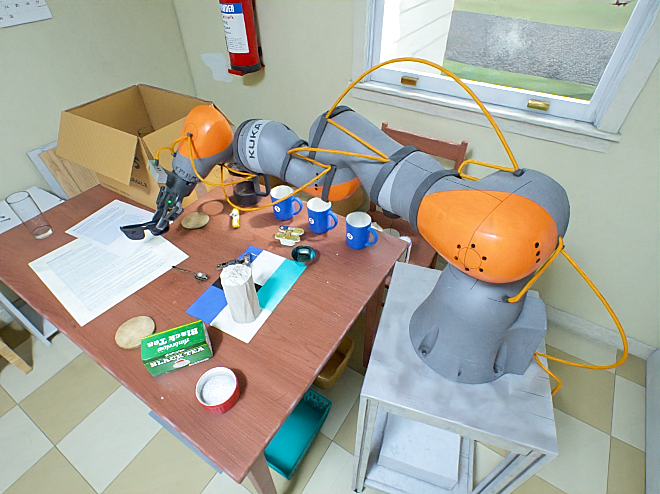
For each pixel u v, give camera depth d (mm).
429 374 801
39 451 1413
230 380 805
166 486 1320
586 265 1560
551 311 1779
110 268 1096
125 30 1829
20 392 1590
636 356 1671
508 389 773
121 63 1870
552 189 561
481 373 766
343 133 759
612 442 1405
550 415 732
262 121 905
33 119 1642
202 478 1337
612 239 1439
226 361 863
